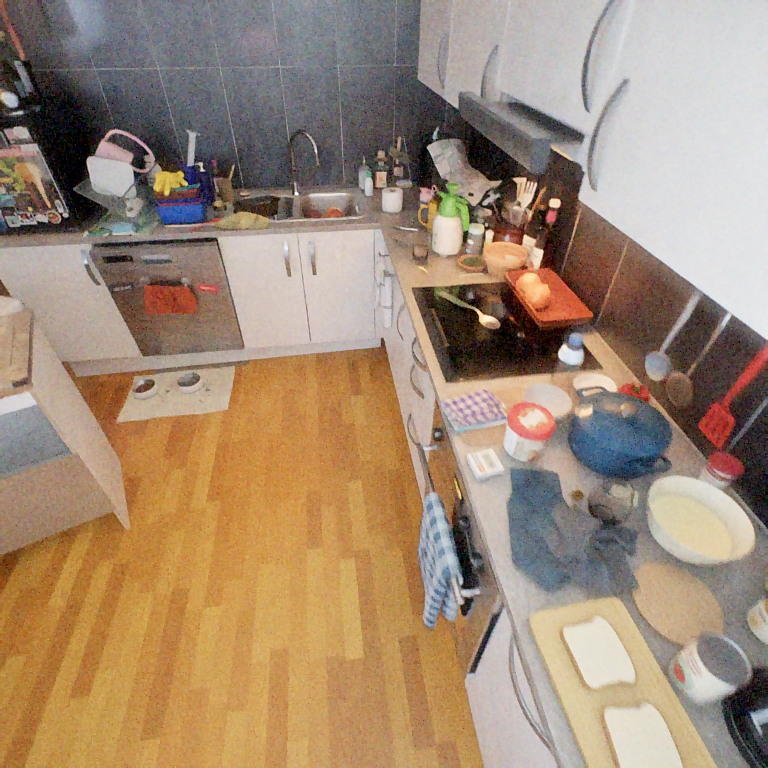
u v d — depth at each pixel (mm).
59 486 1665
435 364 1413
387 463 2242
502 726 1041
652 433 1039
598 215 1477
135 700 1487
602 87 886
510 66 1283
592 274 1538
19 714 1457
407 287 1784
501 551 939
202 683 1525
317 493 2106
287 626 1663
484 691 1170
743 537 886
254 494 2101
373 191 2650
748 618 828
